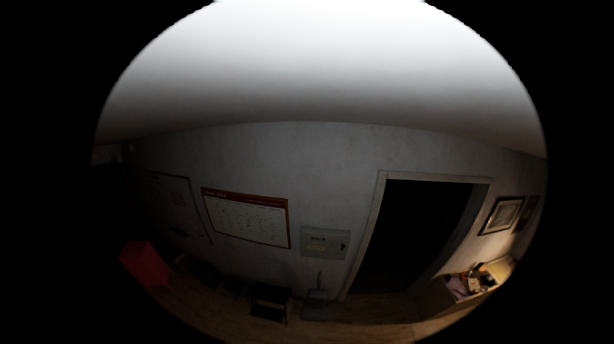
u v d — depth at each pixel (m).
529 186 0.601
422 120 0.450
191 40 0.063
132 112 0.200
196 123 0.634
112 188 3.156
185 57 0.088
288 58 0.137
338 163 0.817
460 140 0.674
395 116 0.460
